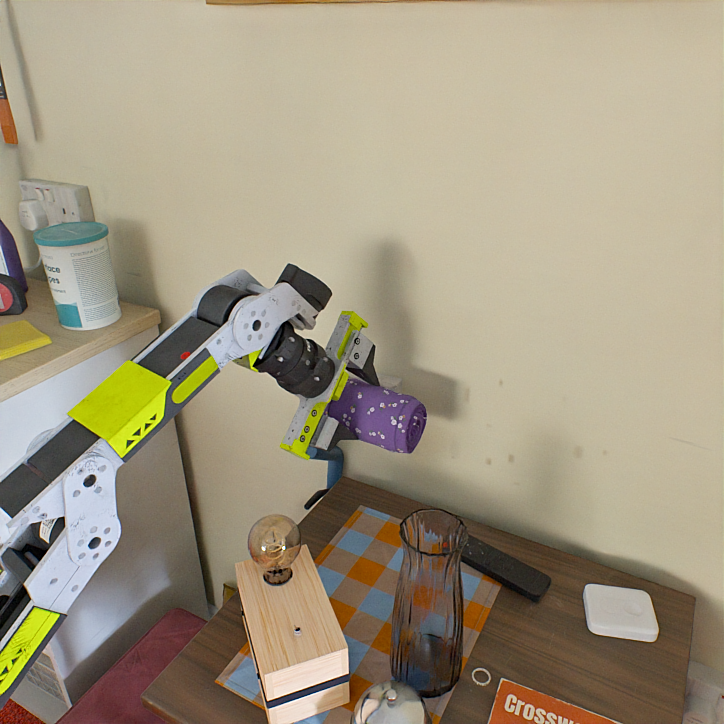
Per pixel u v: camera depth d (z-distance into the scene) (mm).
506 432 873
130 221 1064
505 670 714
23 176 1153
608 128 656
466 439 911
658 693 688
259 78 831
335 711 672
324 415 759
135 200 1038
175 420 1236
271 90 830
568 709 663
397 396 802
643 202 669
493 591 812
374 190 817
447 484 964
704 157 625
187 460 1273
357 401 805
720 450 738
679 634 754
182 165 958
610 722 650
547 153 695
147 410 558
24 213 1107
